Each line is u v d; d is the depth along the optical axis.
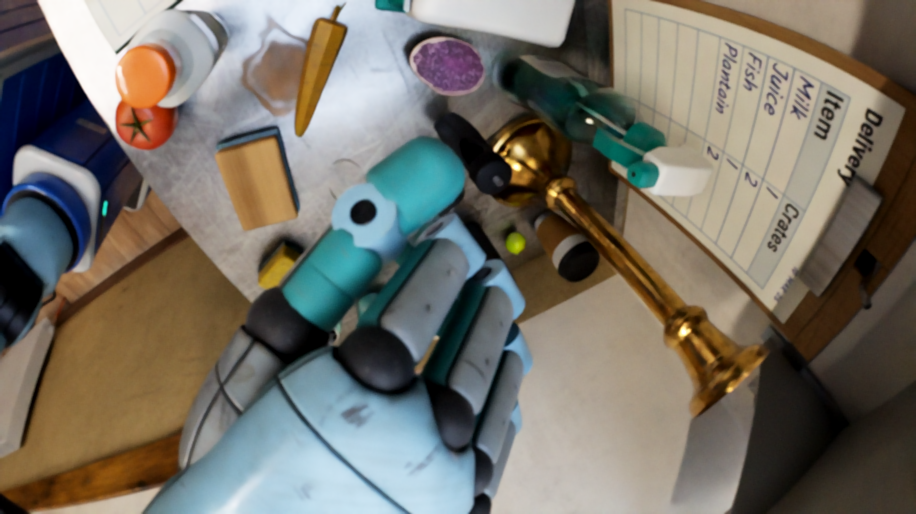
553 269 0.648
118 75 0.116
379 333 0.085
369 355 0.080
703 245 0.318
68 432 0.602
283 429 0.070
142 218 1.033
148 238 1.089
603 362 0.511
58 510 0.430
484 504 0.109
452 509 0.087
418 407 0.083
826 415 0.220
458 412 0.090
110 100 0.224
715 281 0.366
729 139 0.234
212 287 0.850
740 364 0.199
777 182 0.204
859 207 0.138
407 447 0.078
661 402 0.447
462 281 0.115
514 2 0.188
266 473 0.067
